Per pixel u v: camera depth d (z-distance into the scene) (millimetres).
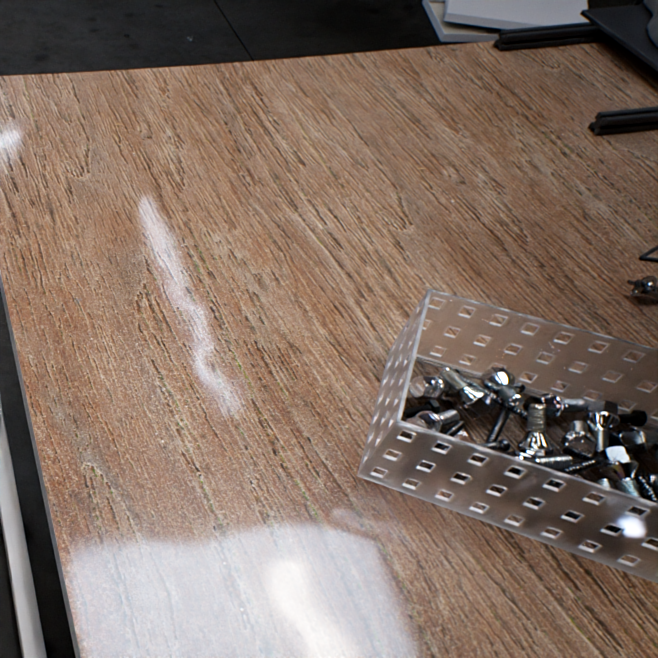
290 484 620
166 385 685
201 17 2827
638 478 622
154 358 706
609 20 1093
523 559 586
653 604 567
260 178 896
